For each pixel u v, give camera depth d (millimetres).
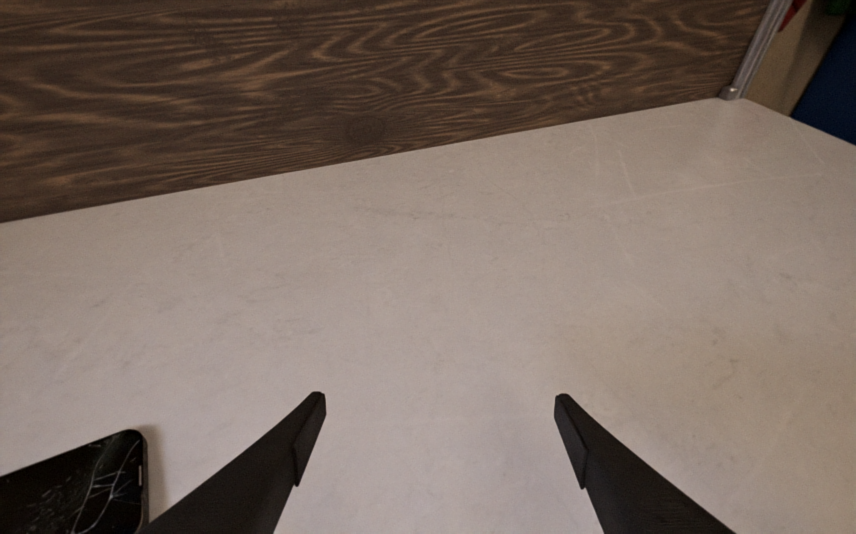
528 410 293
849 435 285
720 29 630
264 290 369
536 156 554
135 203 458
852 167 553
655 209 473
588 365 321
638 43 589
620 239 432
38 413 283
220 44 406
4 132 384
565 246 422
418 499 250
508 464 266
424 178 509
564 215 460
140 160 441
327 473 259
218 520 92
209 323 341
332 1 419
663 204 480
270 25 411
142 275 379
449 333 340
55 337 328
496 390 303
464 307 360
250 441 272
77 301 355
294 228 433
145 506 238
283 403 292
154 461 262
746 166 548
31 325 336
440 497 251
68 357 315
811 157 570
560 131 610
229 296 363
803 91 1693
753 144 594
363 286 375
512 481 258
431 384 306
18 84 368
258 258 399
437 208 464
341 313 352
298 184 493
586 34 549
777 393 307
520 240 427
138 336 330
